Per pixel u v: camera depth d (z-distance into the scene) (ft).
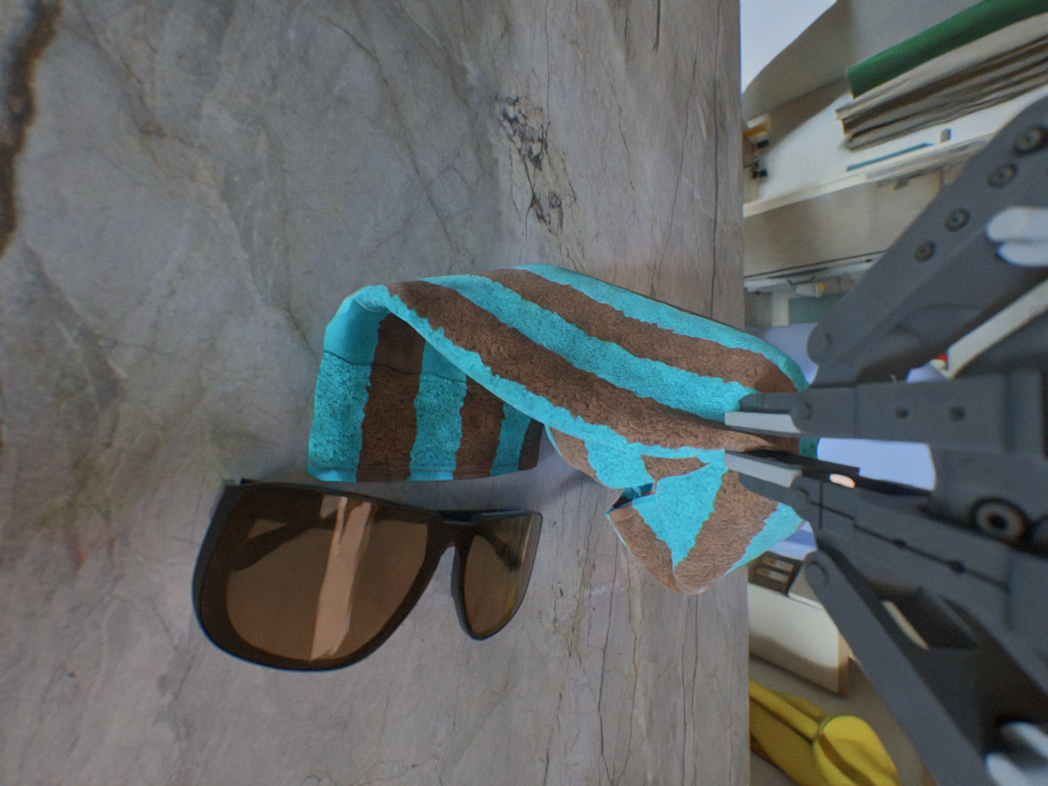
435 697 0.615
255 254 0.440
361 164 0.523
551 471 0.806
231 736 0.430
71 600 0.347
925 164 3.428
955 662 0.242
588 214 0.886
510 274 0.590
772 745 3.497
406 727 0.580
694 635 1.354
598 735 0.941
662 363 0.544
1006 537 0.194
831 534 0.320
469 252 0.651
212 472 0.415
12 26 0.320
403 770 0.577
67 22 0.341
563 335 0.539
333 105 0.497
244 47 0.430
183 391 0.398
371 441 0.510
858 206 4.270
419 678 0.594
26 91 0.326
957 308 0.275
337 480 0.482
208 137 0.410
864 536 0.256
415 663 0.589
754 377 0.519
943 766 0.219
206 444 0.411
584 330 0.557
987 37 4.015
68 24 0.341
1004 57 4.109
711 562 0.556
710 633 1.463
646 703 1.112
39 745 0.335
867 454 1.902
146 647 0.381
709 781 1.475
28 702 0.330
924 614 0.288
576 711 0.877
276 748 0.461
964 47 4.136
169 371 0.390
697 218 1.328
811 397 0.328
